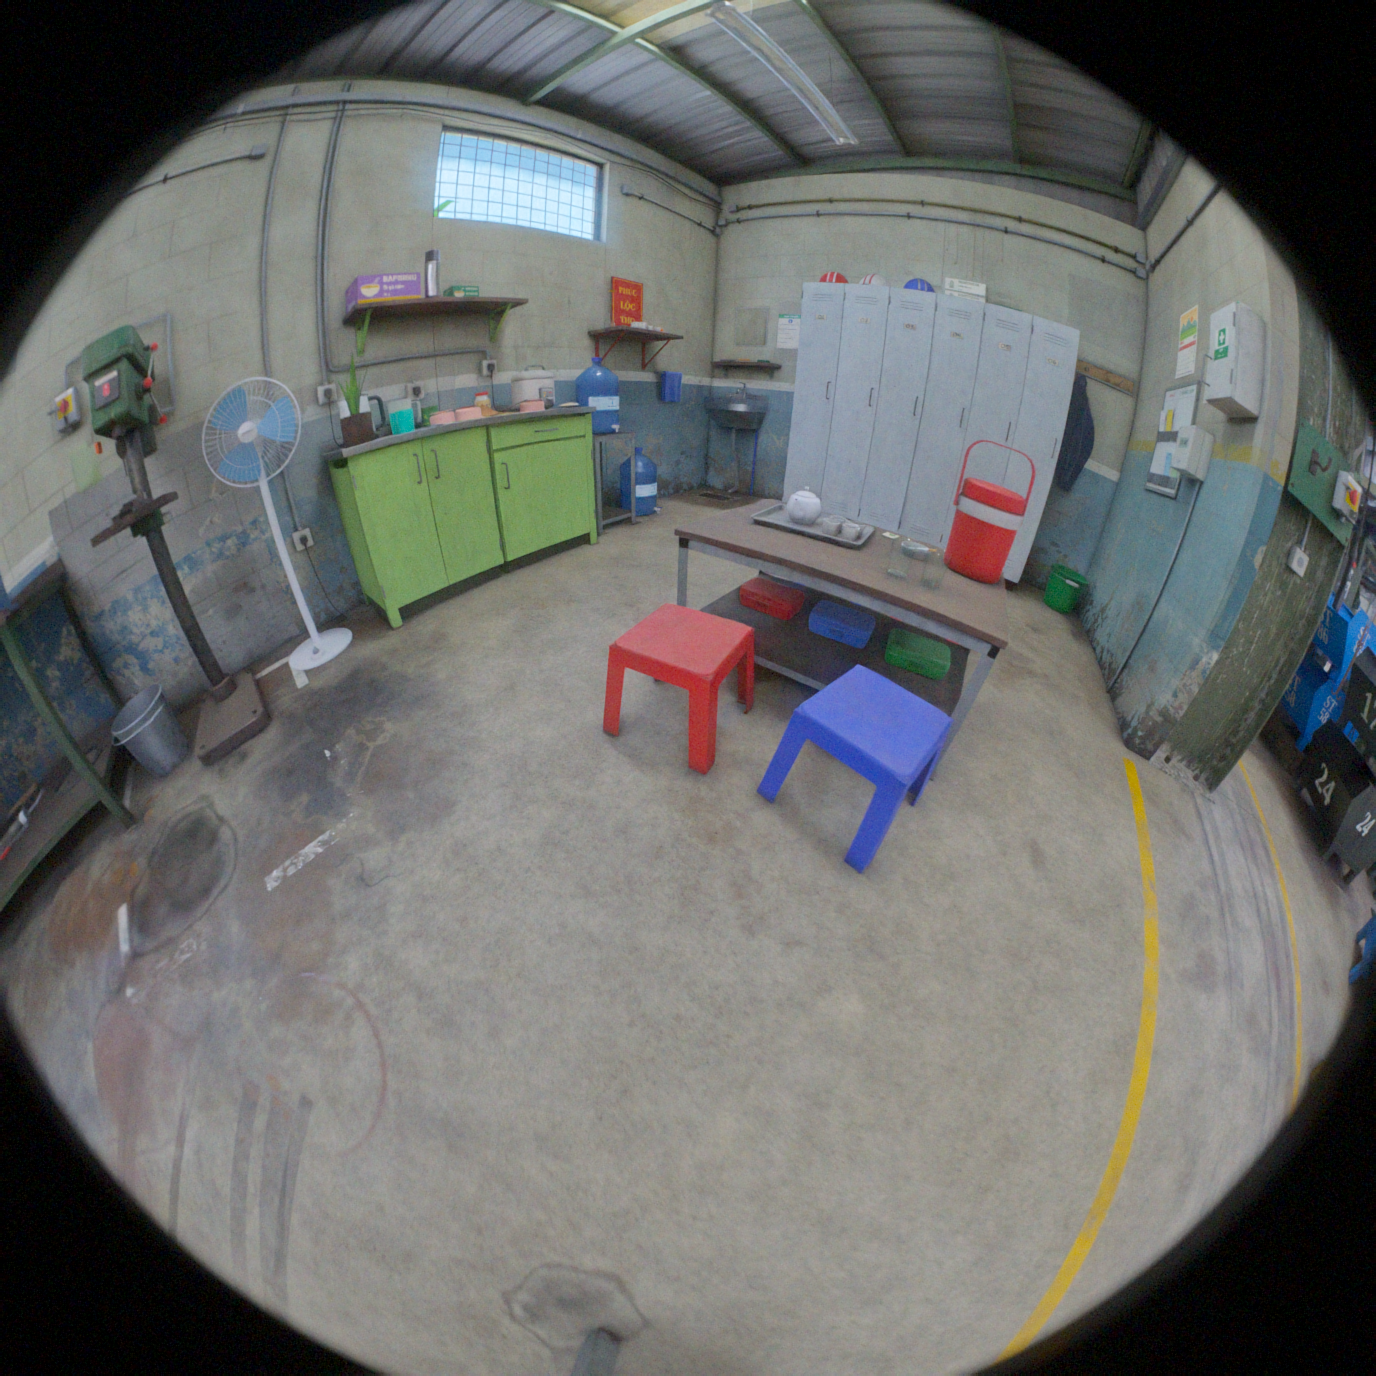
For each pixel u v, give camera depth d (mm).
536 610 1726
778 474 3309
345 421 1074
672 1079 521
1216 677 792
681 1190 362
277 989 499
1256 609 570
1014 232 1083
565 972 665
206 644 1006
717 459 3571
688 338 2706
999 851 849
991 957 643
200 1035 328
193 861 647
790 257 2123
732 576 2047
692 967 686
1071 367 1276
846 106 745
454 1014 570
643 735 1166
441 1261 179
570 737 1150
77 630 537
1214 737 849
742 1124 455
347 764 1011
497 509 1810
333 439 1330
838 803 992
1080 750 1120
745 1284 207
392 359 1328
